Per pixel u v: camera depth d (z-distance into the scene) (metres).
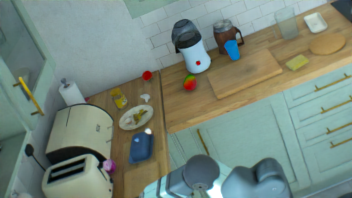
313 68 2.132
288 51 2.357
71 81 2.547
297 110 2.238
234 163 2.354
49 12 2.610
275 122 2.267
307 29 2.471
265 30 2.660
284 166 2.380
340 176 2.506
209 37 2.700
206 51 2.729
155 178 1.876
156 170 1.920
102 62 2.741
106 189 1.861
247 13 2.653
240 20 2.668
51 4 2.593
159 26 2.661
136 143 2.079
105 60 2.737
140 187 1.862
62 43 2.685
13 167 1.359
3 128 1.529
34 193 1.948
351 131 2.307
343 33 2.283
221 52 2.612
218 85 2.308
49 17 2.621
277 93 2.194
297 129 2.282
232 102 2.166
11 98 1.509
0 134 1.538
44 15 2.616
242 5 2.633
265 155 2.344
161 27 2.664
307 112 2.255
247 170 0.906
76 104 2.399
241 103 2.159
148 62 2.754
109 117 2.418
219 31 2.532
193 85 2.382
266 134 2.293
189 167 1.088
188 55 2.502
